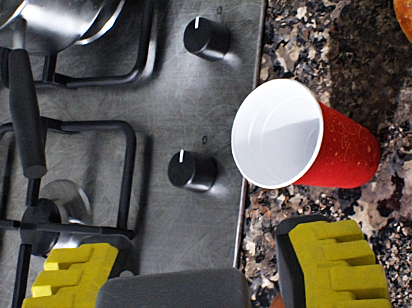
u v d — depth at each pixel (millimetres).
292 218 242
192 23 900
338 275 214
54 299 219
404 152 779
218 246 875
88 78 996
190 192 906
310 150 806
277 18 882
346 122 753
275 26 882
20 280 974
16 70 867
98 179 986
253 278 853
